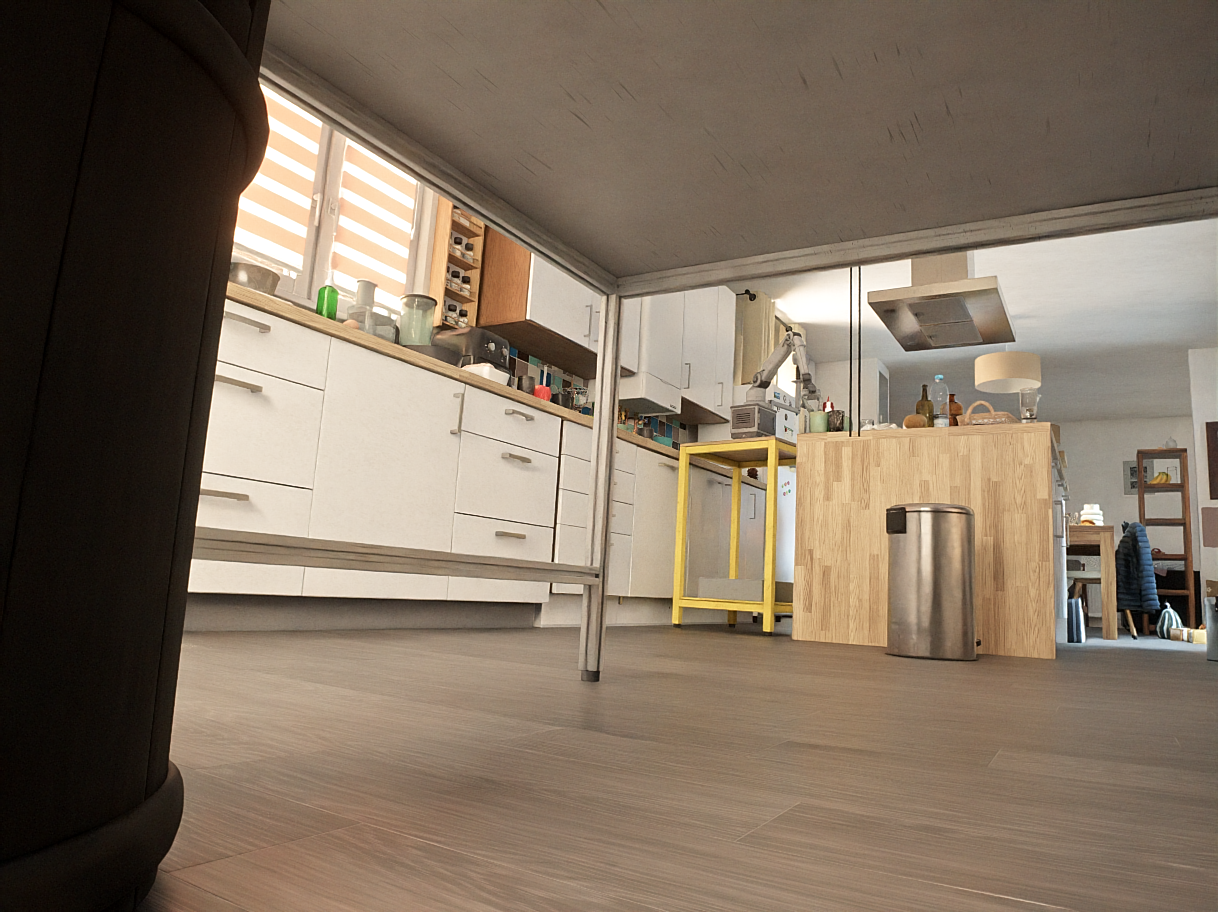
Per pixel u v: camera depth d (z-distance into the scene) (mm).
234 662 1487
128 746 391
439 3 895
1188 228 4944
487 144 1191
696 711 1249
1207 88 942
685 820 647
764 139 1134
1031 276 5866
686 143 1158
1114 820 697
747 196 1303
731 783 784
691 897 482
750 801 718
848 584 3435
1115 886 525
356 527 2465
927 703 1489
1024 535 3115
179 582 448
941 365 8223
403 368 2655
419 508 2695
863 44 921
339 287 3205
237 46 446
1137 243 5207
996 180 1198
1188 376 8021
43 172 337
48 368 339
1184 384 8309
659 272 1634
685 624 4456
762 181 1252
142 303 390
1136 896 507
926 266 4248
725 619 4919
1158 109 993
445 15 914
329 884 465
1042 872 552
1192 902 497
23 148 329
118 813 383
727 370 5561
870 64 955
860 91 1009
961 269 4151
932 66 950
